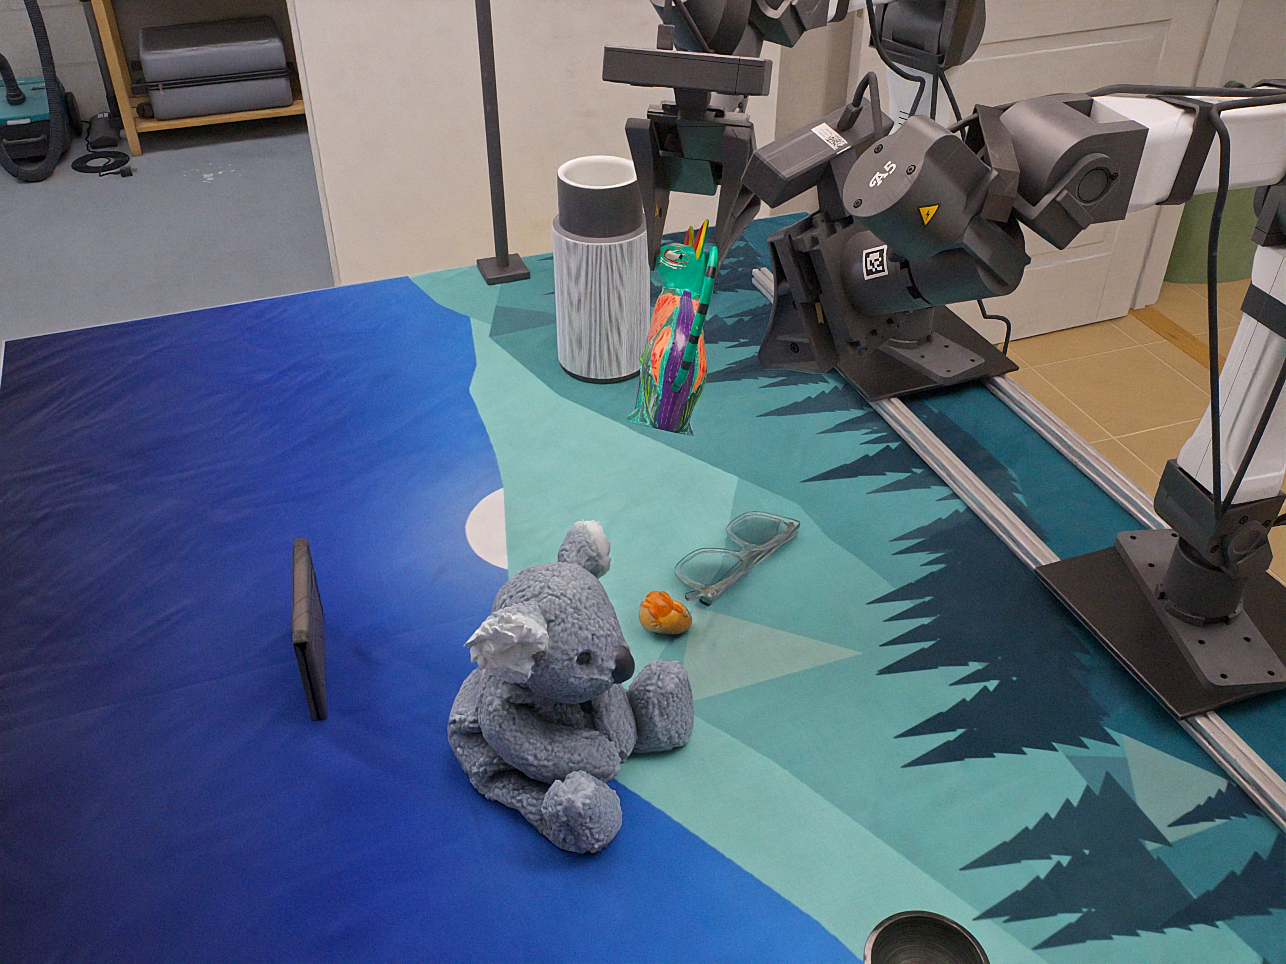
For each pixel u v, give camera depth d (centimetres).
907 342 140.3
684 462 128.7
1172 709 96.9
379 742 97.4
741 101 98.0
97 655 105.4
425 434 133.0
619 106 238.4
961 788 93.7
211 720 99.3
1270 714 99.9
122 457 129.5
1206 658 100.0
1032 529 119.5
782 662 104.7
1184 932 83.6
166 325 152.7
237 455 129.8
